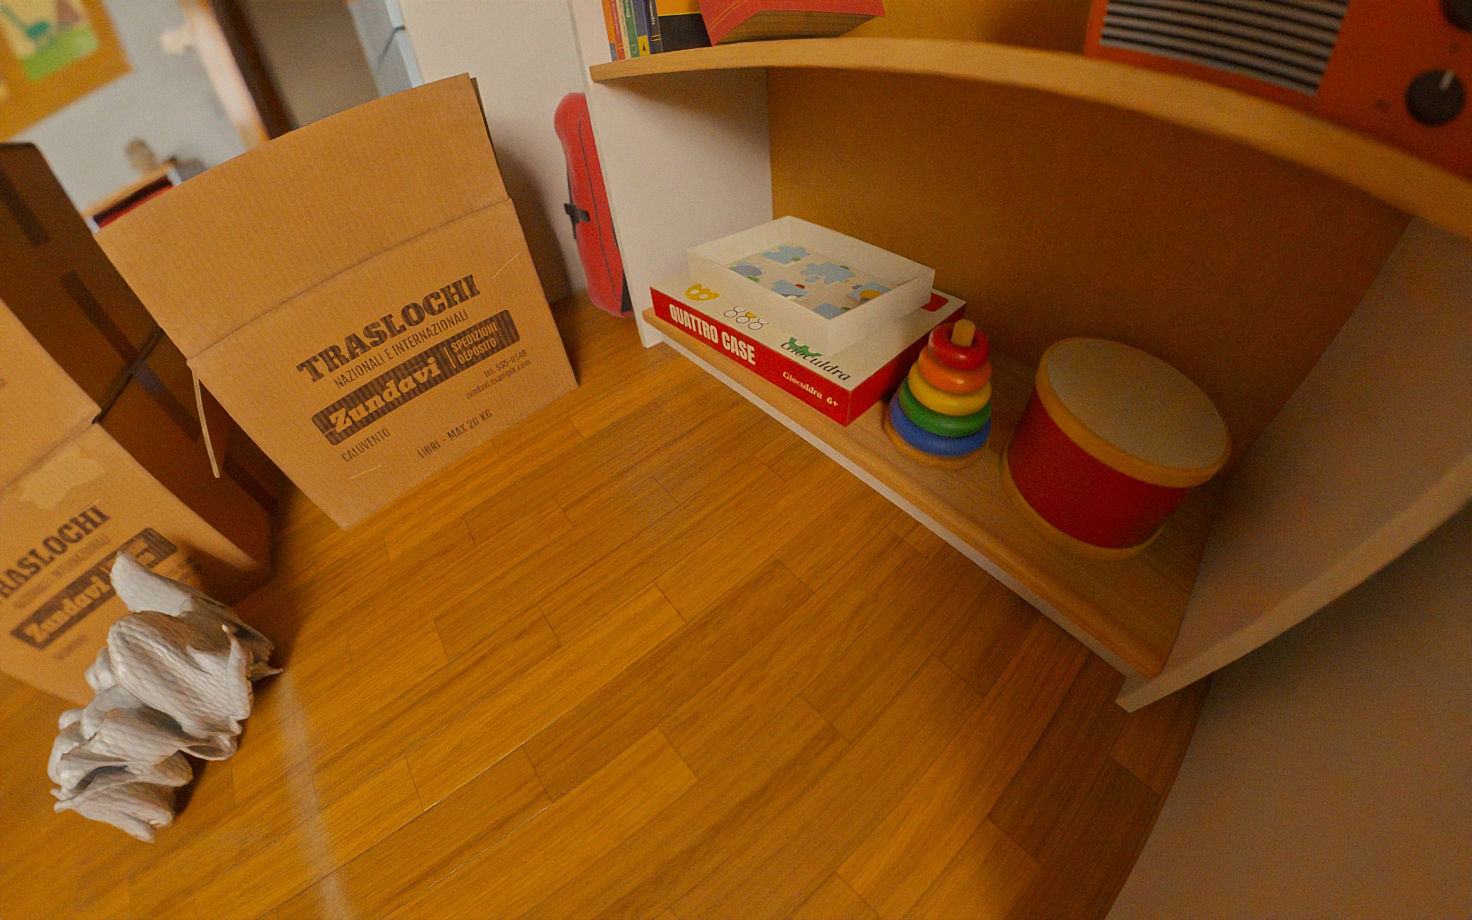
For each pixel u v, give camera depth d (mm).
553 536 502
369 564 484
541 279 862
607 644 412
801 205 704
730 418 616
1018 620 392
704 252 629
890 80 471
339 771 318
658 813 309
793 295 572
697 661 397
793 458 558
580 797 317
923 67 211
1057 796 283
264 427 395
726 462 562
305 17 2975
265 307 347
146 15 723
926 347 417
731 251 657
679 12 375
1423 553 144
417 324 477
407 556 491
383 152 357
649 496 534
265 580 464
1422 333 136
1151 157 315
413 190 399
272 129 1635
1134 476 283
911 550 458
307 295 374
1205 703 301
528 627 426
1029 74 174
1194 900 161
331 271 380
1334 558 152
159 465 338
